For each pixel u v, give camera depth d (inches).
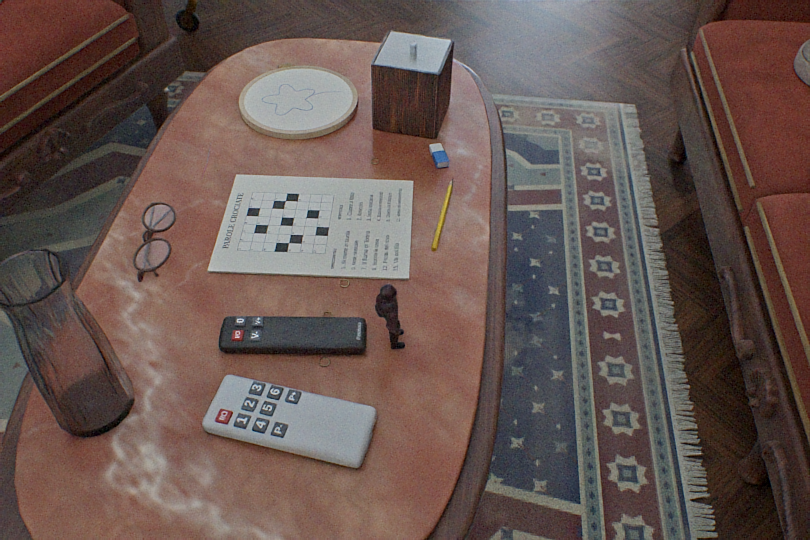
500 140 44.48
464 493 28.83
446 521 28.03
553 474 47.98
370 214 38.52
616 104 77.05
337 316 33.96
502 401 51.76
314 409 29.57
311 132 42.92
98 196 65.91
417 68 40.44
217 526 27.04
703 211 55.20
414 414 30.43
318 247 36.79
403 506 27.68
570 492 47.14
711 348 55.53
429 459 29.03
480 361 32.35
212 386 31.22
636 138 73.42
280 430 28.76
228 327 32.52
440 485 28.28
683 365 54.13
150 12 61.15
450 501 28.42
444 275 35.83
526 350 54.86
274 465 28.75
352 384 31.40
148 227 36.81
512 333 55.94
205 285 35.14
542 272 60.35
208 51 83.41
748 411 51.77
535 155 70.94
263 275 35.64
